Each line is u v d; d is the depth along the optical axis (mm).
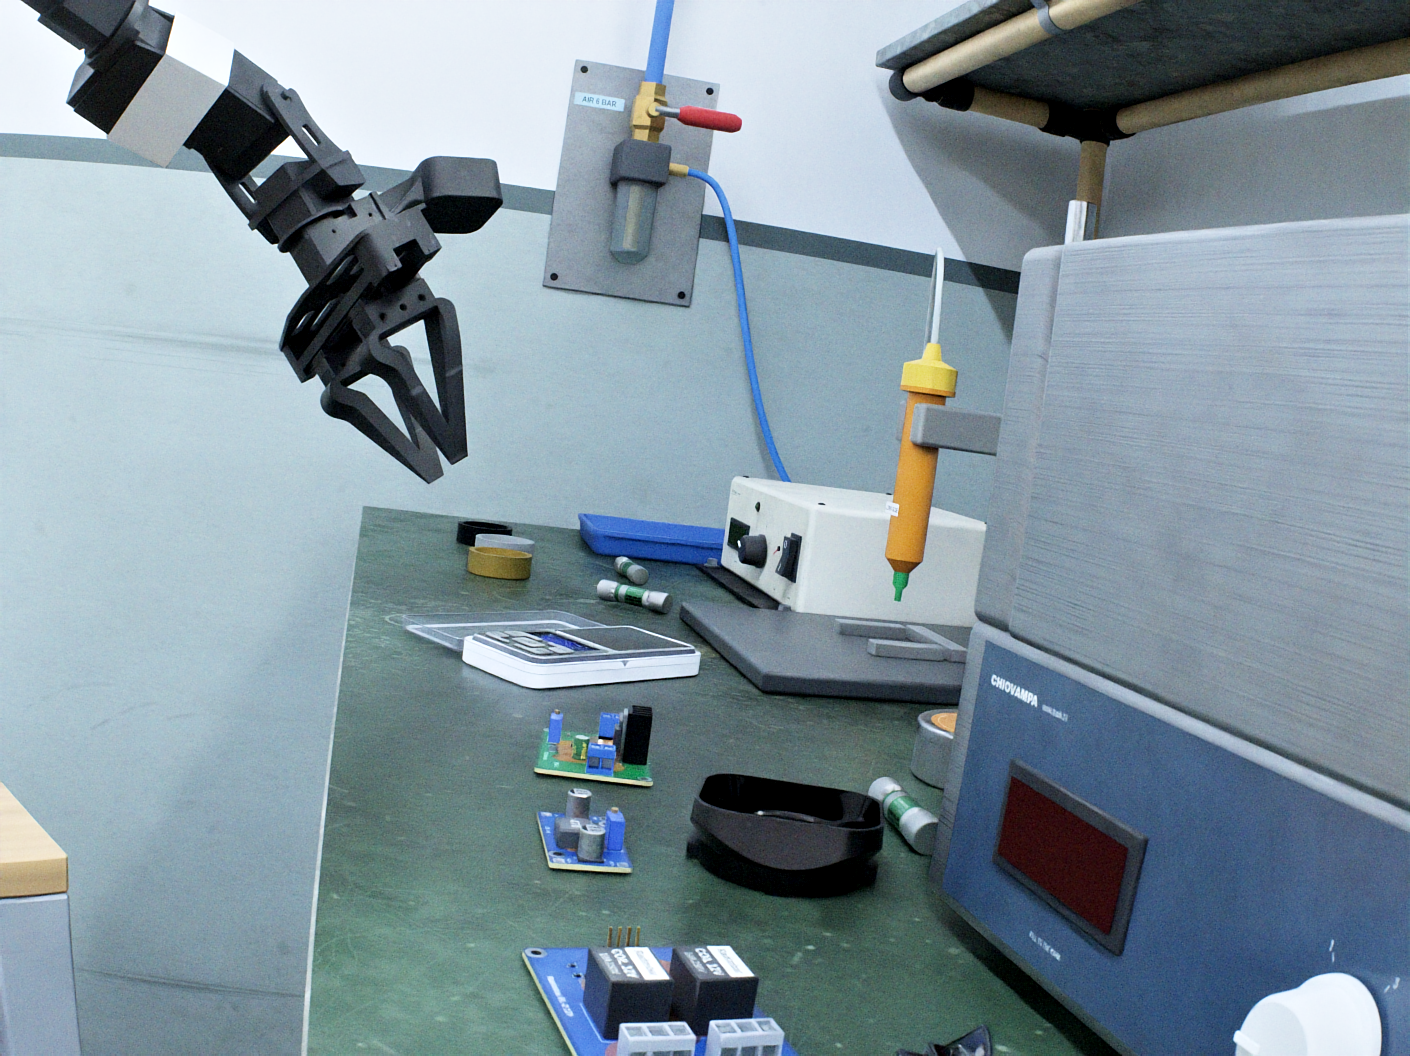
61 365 1189
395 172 1250
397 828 413
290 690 1284
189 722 1262
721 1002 296
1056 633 339
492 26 1255
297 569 1273
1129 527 312
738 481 1111
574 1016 297
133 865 1261
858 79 1353
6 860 396
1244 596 267
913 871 441
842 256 1372
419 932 337
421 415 651
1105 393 328
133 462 1219
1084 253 342
